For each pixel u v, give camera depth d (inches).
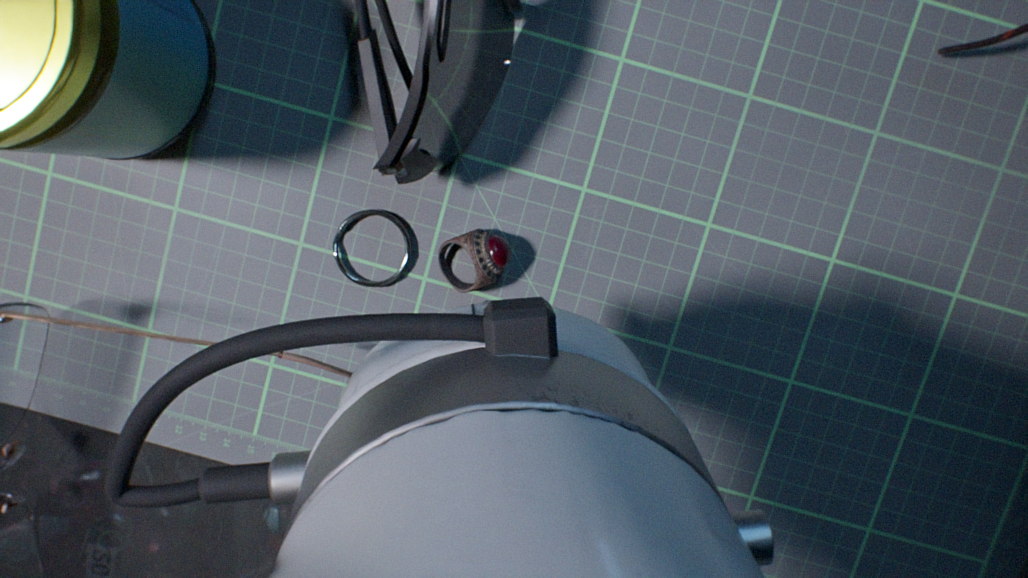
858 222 11.36
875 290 11.50
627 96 11.16
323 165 11.36
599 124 11.22
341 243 11.52
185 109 10.56
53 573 53.30
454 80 9.36
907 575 12.13
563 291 11.58
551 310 4.92
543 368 4.72
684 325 11.62
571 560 3.12
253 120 11.29
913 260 11.43
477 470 3.73
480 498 3.53
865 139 11.19
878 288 11.50
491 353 4.87
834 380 11.71
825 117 11.16
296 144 11.33
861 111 11.14
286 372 11.82
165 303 11.69
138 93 9.20
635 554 3.19
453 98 9.57
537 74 11.13
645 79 11.12
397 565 3.26
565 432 4.05
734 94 11.13
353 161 11.35
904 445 11.83
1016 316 11.53
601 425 4.23
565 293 11.58
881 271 11.46
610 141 11.25
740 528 5.17
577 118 11.21
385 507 3.69
